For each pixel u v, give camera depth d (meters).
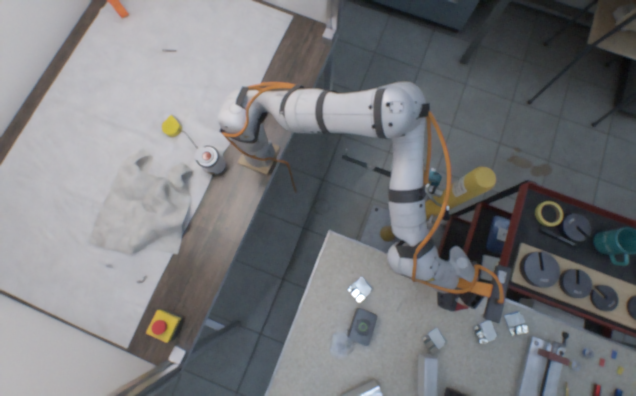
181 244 1.084
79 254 1.072
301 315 1.054
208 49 1.236
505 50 2.181
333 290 1.072
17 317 0.944
